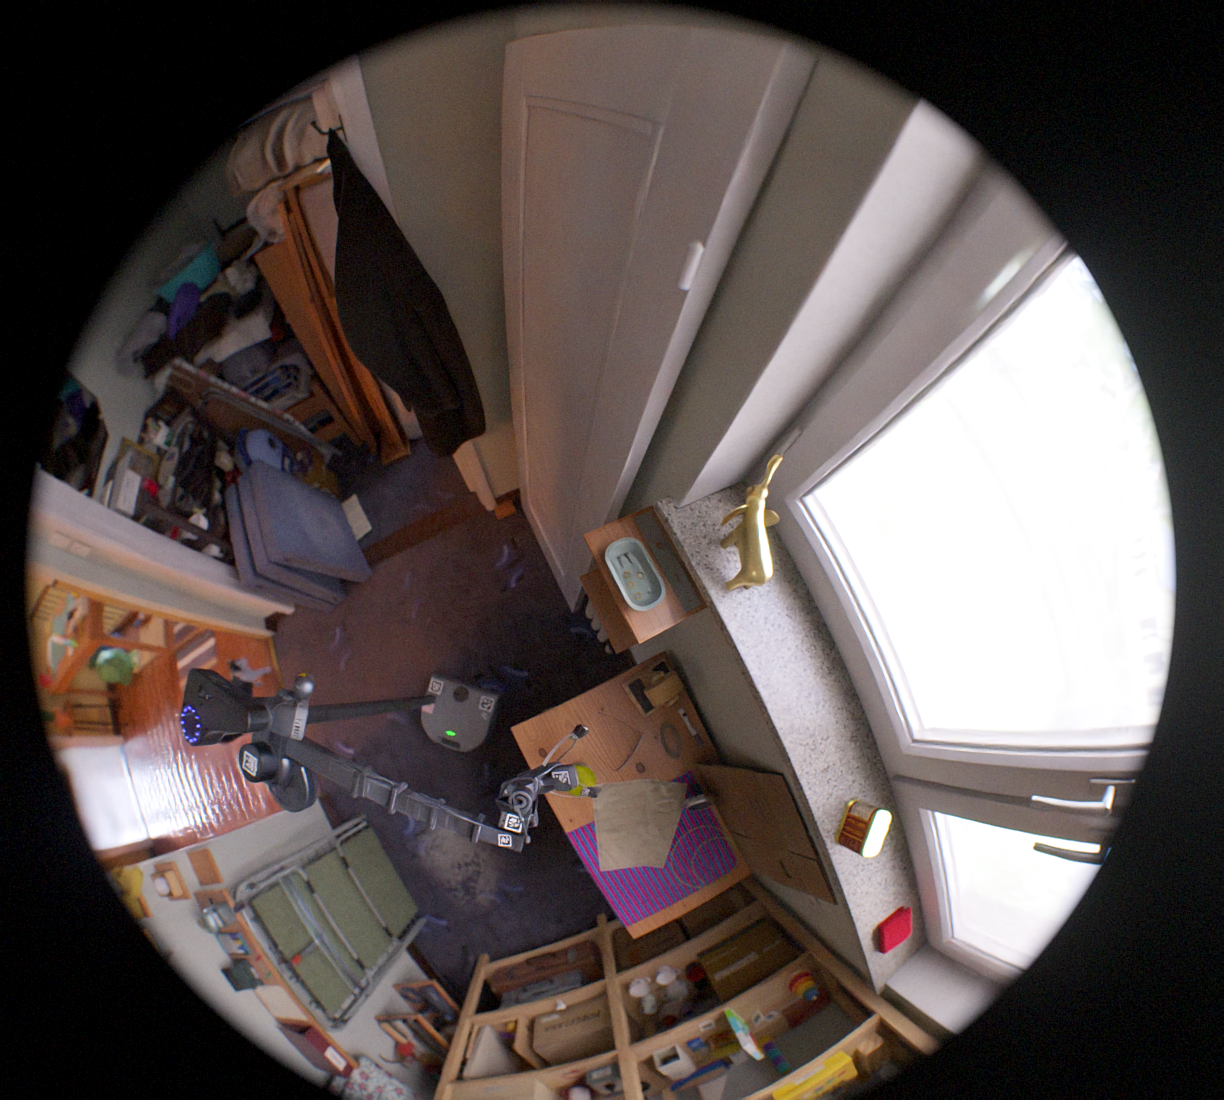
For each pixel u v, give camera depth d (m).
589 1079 0.473
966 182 0.089
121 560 0.612
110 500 0.558
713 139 0.157
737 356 0.355
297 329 1.097
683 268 0.262
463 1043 0.666
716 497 0.681
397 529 1.893
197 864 0.504
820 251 0.193
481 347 0.985
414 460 2.014
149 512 0.701
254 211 0.514
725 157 0.164
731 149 0.154
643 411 0.486
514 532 1.945
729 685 0.790
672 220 0.254
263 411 1.335
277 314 1.056
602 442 0.660
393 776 1.551
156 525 0.772
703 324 0.373
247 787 1.381
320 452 1.765
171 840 1.089
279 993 0.382
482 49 0.188
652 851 0.926
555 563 1.710
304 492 1.515
